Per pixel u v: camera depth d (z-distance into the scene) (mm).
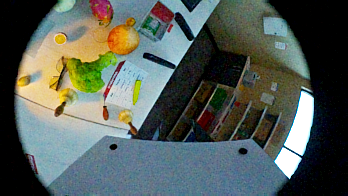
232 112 1796
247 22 950
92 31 256
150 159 56
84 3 182
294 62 792
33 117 208
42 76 203
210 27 1548
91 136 406
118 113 453
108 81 371
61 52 221
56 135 294
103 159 53
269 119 1235
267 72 1448
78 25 215
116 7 255
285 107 1053
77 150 378
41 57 177
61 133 309
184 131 2081
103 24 257
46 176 265
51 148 284
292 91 986
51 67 216
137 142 74
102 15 214
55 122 281
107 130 449
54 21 151
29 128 198
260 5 545
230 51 1864
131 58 388
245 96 1699
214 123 1972
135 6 289
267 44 1022
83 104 341
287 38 618
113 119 448
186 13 425
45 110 242
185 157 57
